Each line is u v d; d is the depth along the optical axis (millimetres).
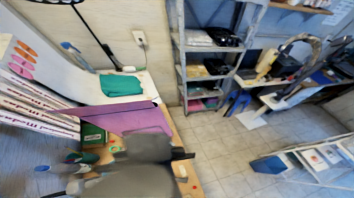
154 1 679
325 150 1119
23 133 399
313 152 1084
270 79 1273
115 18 701
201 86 1420
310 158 1044
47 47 645
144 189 64
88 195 60
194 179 603
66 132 357
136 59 966
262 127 1865
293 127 1976
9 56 292
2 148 338
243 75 1195
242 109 1871
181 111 1771
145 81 953
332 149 1140
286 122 2011
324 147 1136
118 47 849
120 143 637
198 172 1354
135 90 825
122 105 280
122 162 161
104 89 753
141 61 994
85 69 929
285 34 1140
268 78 1277
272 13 923
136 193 62
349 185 1579
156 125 481
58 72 647
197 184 593
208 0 742
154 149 109
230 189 1314
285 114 2113
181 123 1661
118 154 154
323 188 1497
